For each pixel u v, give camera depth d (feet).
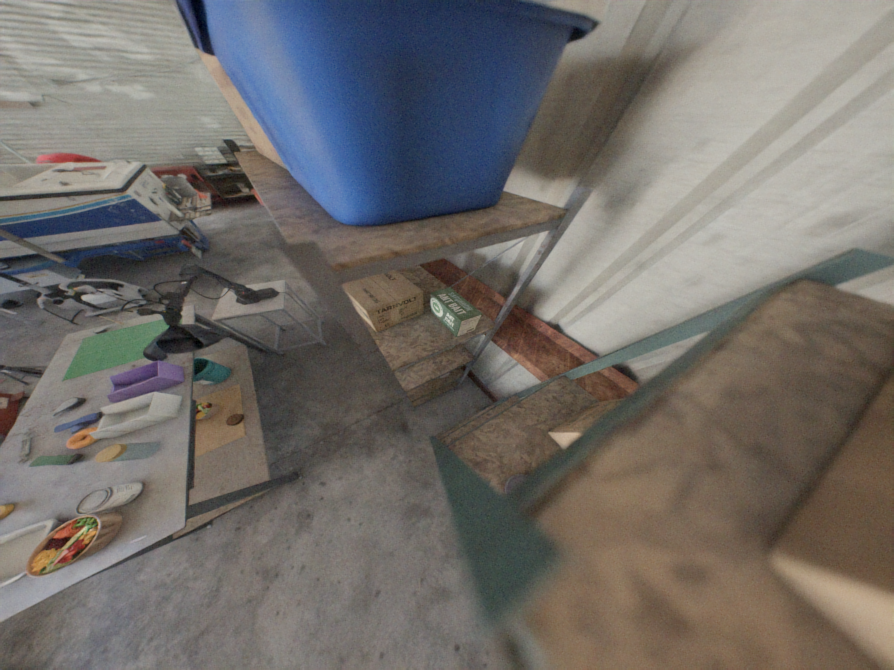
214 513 3.716
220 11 0.491
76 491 2.484
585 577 0.262
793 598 0.253
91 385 3.410
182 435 2.921
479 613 0.186
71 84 10.817
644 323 1.858
